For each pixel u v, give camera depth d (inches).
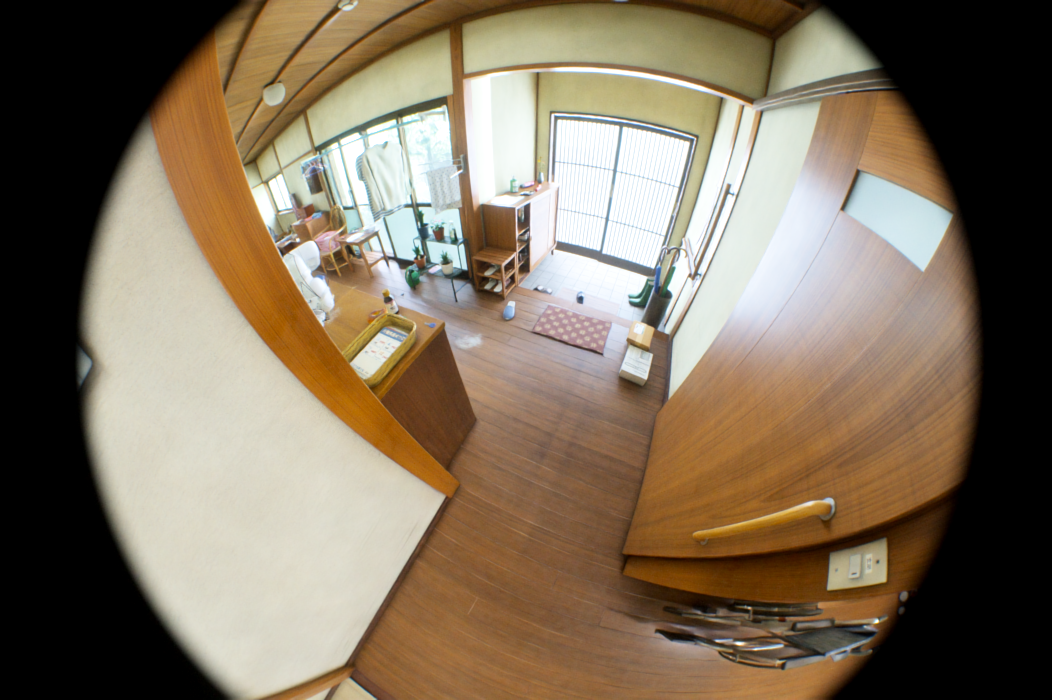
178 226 3.79
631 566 39.53
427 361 39.26
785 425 16.99
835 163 9.64
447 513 50.70
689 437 40.20
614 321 94.07
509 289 102.93
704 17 15.31
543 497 54.13
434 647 29.30
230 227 6.82
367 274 119.79
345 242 102.87
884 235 5.94
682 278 92.87
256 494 11.55
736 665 18.71
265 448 12.66
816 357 14.68
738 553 15.26
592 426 66.30
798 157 18.06
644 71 32.70
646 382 75.68
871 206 6.66
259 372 11.71
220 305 7.95
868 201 6.87
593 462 59.67
